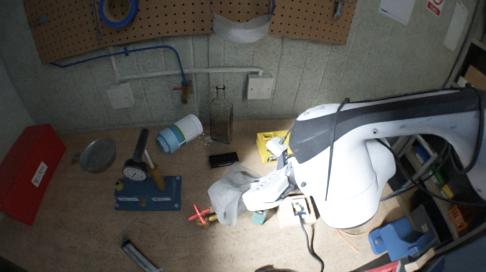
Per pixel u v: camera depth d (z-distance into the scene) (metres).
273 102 0.713
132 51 0.457
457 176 0.841
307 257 0.373
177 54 0.498
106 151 0.553
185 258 0.361
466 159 0.088
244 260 0.369
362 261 0.350
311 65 0.613
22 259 0.217
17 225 0.281
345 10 0.447
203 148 0.612
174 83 0.591
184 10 0.412
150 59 0.514
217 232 0.416
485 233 0.348
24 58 0.345
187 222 0.428
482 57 0.505
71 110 0.563
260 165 0.575
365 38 0.541
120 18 0.382
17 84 0.392
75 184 0.452
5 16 0.202
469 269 0.358
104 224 0.385
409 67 0.645
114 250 0.342
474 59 0.567
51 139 0.462
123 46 0.461
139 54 0.493
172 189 0.451
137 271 0.318
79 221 0.371
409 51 0.581
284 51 0.565
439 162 0.978
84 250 0.318
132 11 0.353
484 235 0.346
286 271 0.343
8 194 0.238
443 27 0.466
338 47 0.567
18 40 0.290
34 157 0.371
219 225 0.430
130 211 0.427
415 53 0.587
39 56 0.356
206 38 0.502
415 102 0.121
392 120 0.138
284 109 0.746
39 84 0.439
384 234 0.370
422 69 0.656
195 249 0.380
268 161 0.571
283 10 0.446
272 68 0.607
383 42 0.552
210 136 0.654
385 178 0.212
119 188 0.425
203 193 0.493
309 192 0.326
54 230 0.326
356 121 0.166
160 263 0.343
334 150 0.185
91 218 0.387
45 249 0.276
